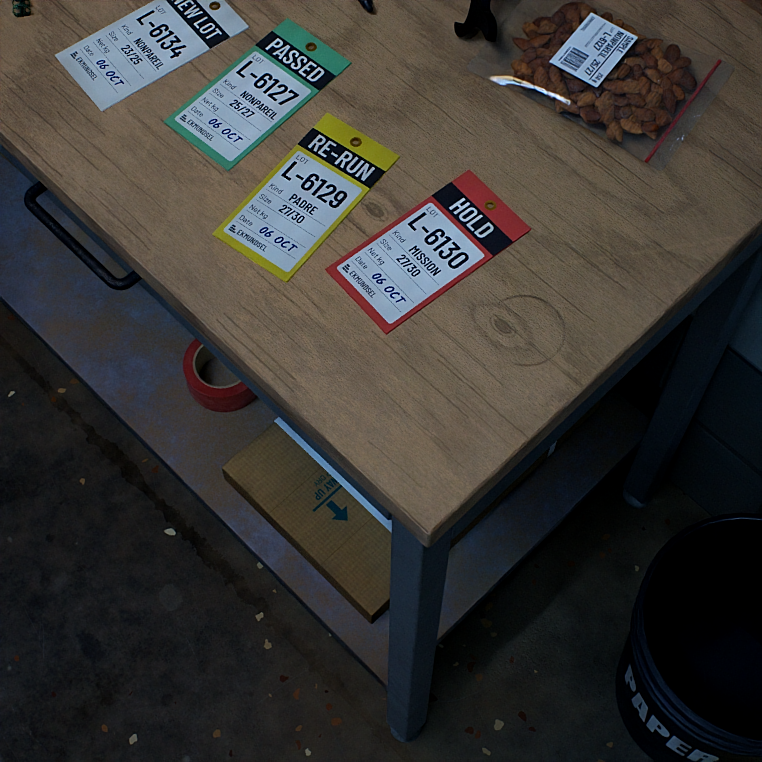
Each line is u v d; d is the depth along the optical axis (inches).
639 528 79.83
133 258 44.49
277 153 46.32
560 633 76.87
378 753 73.73
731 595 74.33
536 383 42.26
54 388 83.97
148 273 44.31
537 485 72.57
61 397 83.69
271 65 48.03
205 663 76.00
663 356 72.01
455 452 41.16
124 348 76.35
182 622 77.09
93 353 76.19
